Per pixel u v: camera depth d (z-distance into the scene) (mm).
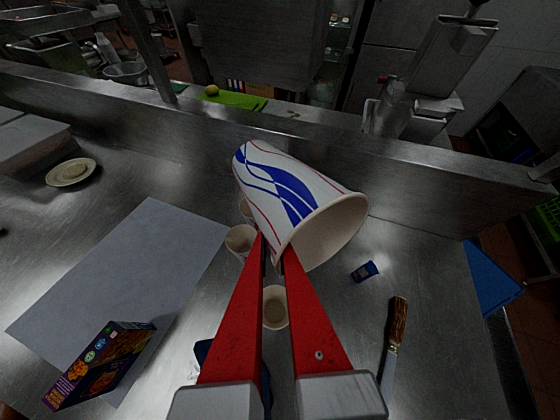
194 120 597
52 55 838
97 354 331
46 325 461
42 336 448
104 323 467
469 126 2337
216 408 52
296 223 107
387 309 504
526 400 1018
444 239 636
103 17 2517
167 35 4943
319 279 546
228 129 580
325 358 65
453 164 469
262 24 402
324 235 180
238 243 553
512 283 1032
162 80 558
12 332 451
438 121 517
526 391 1018
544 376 1046
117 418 374
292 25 388
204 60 2697
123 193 715
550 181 429
